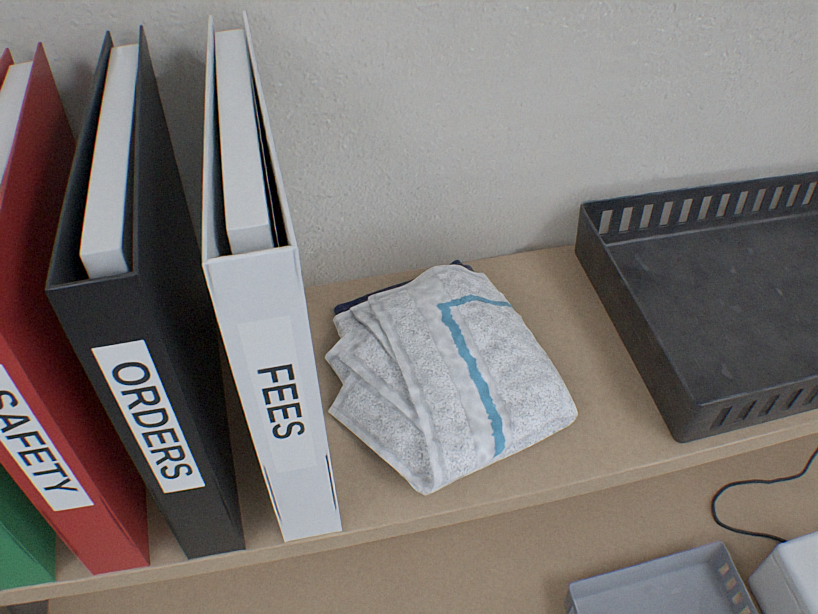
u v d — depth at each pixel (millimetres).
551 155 708
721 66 674
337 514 540
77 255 375
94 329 350
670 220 777
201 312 585
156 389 392
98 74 458
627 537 1134
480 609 1056
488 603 1063
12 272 367
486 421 574
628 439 621
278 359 398
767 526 1142
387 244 743
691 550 1050
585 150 713
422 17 572
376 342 640
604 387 658
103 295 336
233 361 391
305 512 527
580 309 722
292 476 488
